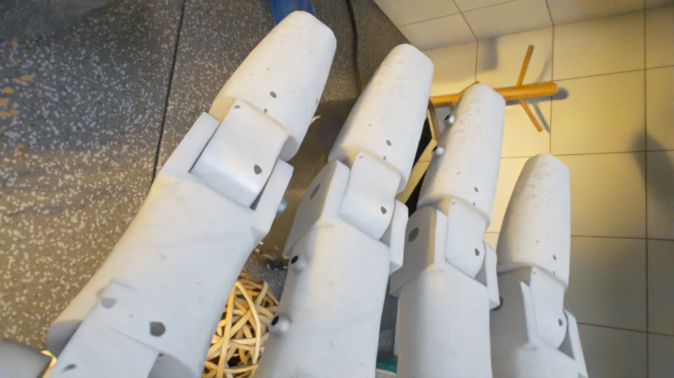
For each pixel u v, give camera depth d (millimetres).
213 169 56
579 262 789
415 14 903
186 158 53
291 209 506
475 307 68
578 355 77
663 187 745
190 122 513
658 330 712
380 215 69
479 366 61
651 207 748
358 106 79
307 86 68
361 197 68
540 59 895
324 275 56
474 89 97
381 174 73
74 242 406
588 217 795
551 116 863
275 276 633
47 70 388
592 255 781
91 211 419
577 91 846
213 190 52
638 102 788
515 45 929
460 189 81
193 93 516
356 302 55
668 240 727
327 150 513
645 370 711
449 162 85
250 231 53
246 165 58
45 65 386
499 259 88
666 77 773
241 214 52
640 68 797
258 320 439
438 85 1006
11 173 365
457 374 58
